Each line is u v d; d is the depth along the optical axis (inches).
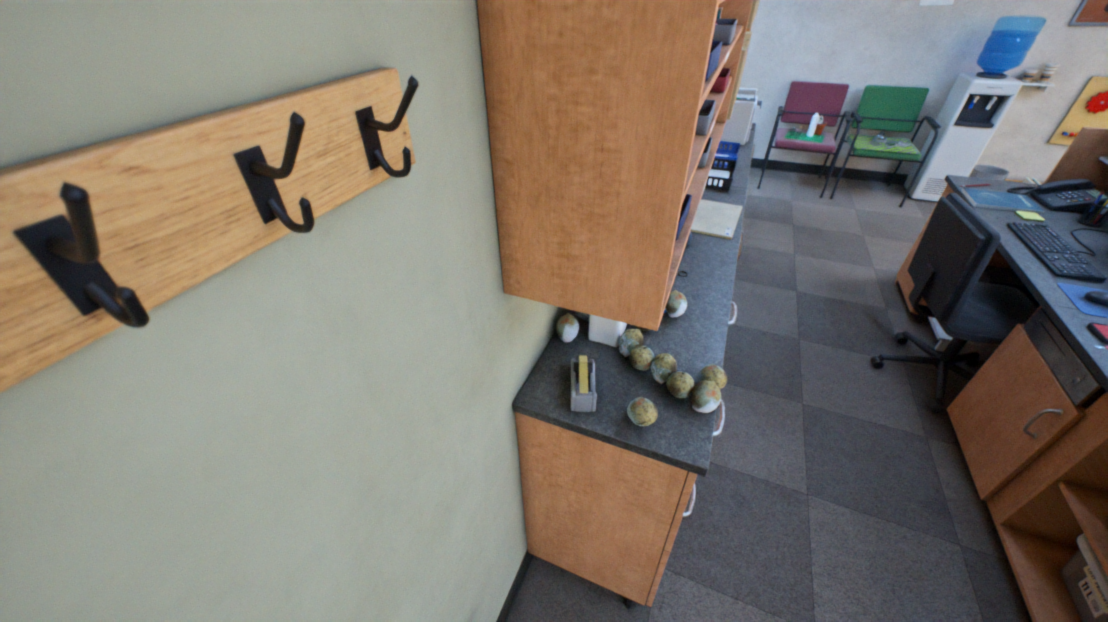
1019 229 75.89
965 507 67.26
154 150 10.74
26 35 8.97
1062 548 59.48
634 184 24.54
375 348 21.28
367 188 17.45
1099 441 50.74
